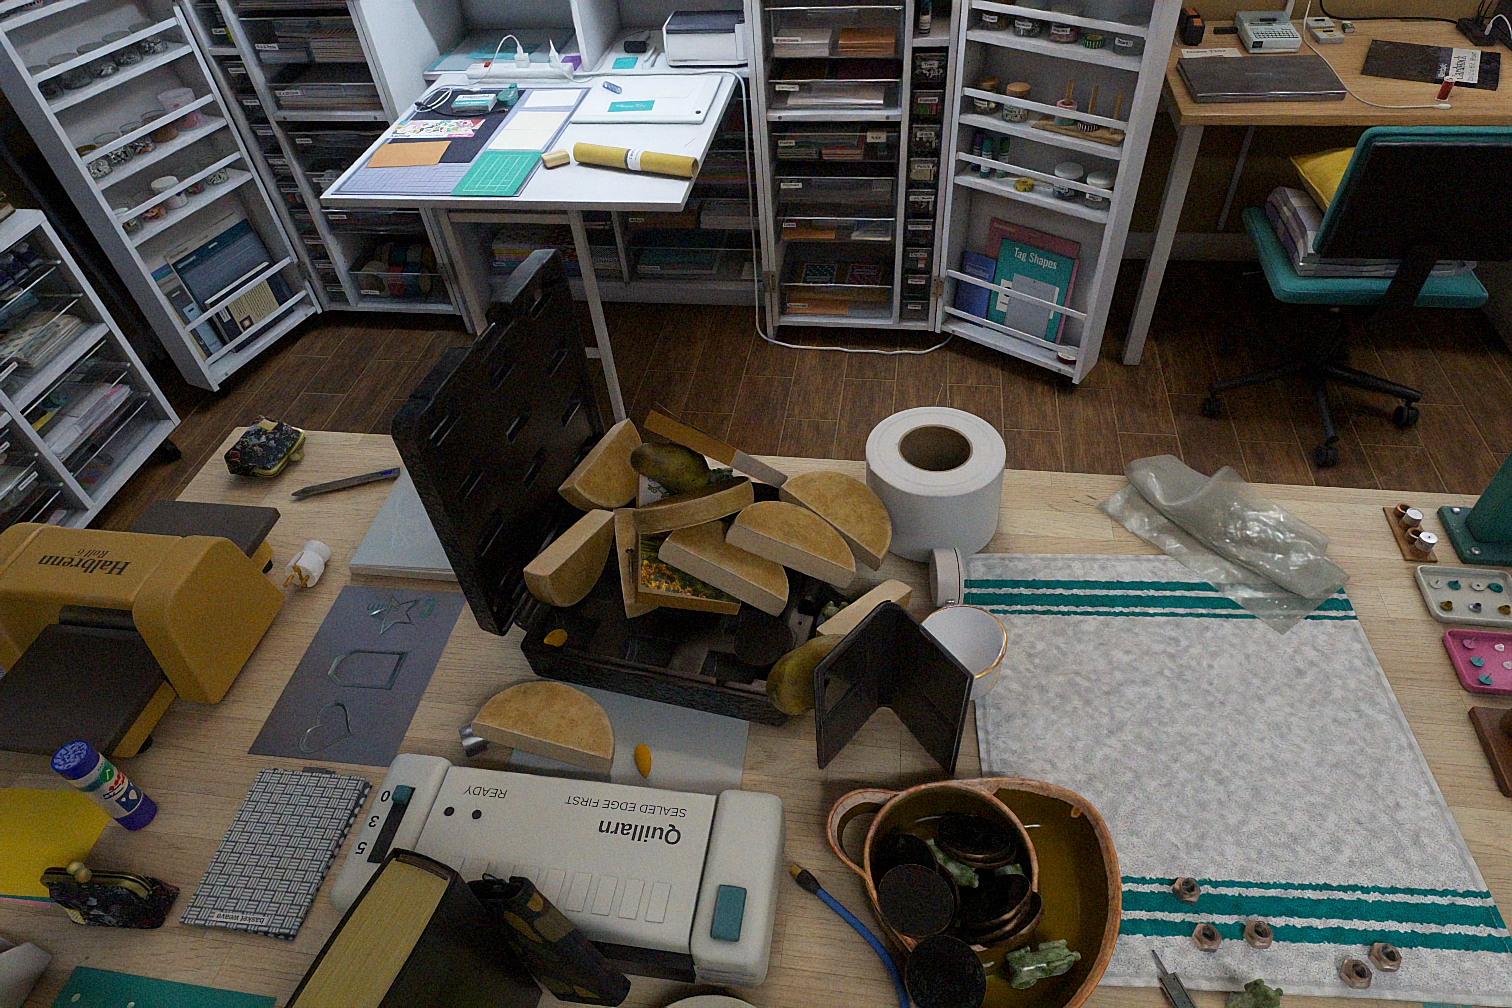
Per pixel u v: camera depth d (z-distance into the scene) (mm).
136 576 921
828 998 740
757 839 759
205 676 948
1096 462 2434
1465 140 1805
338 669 1000
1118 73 2113
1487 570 981
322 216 2846
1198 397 2591
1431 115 2086
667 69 2545
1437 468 2340
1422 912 752
